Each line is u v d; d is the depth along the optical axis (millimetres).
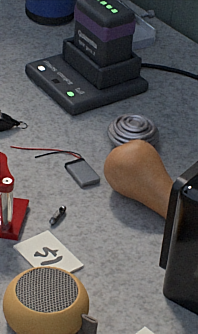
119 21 1161
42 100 1199
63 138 1137
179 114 1198
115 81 1203
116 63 1195
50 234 992
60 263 958
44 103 1194
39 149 1113
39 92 1213
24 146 1118
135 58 1207
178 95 1233
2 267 951
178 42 1345
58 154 1110
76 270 956
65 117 1173
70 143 1129
